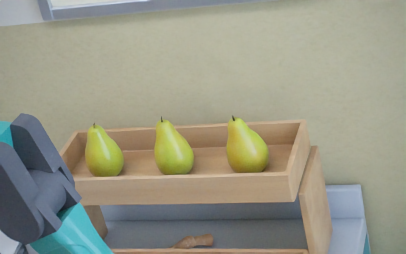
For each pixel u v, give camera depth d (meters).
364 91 1.408
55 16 1.463
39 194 1.045
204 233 1.576
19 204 1.023
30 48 1.527
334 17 1.352
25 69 1.554
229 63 1.443
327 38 1.374
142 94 1.519
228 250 1.423
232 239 1.544
